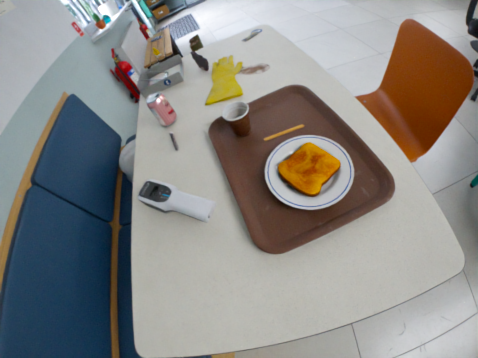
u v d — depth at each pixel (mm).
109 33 1813
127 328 747
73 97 1026
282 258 393
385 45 1421
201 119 682
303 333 315
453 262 241
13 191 635
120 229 1010
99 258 849
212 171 562
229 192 512
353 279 320
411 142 615
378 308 279
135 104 1911
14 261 527
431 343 563
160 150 691
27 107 770
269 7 2641
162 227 543
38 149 778
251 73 701
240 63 745
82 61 1264
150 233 550
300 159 440
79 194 876
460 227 695
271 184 451
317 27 1924
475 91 799
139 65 2044
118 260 927
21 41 767
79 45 1267
